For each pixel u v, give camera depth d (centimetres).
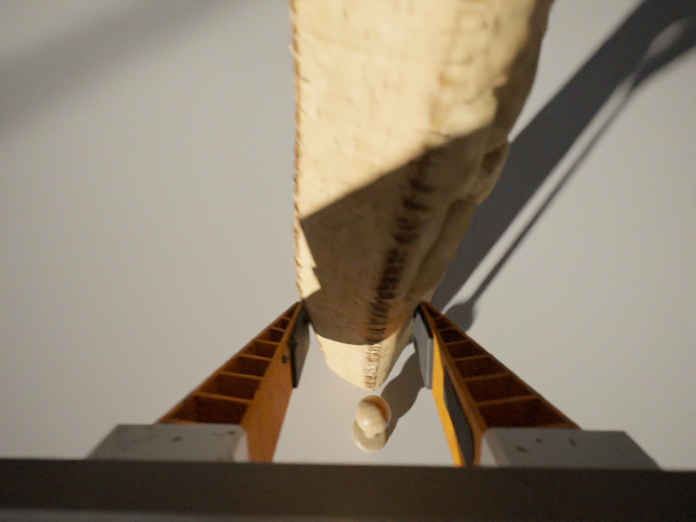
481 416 7.4
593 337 23.4
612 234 27.2
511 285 25.5
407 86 5.6
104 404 22.9
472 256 26.8
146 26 45.6
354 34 5.5
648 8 41.9
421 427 21.3
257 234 28.8
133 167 33.3
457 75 5.3
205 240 28.8
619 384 21.9
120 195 31.7
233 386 9.3
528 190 29.6
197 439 6.5
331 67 6.1
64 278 27.7
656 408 21.2
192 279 27.1
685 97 34.2
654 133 32.1
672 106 33.6
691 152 30.8
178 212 30.4
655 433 20.6
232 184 31.6
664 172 29.8
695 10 41.2
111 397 23.1
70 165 33.8
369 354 13.2
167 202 31.0
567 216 28.2
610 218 27.9
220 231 29.2
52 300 26.8
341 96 6.3
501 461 5.9
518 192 29.6
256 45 42.2
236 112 36.4
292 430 21.6
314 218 8.7
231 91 38.2
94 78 40.6
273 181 31.6
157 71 40.7
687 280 25.0
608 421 21.0
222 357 24.0
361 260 8.7
